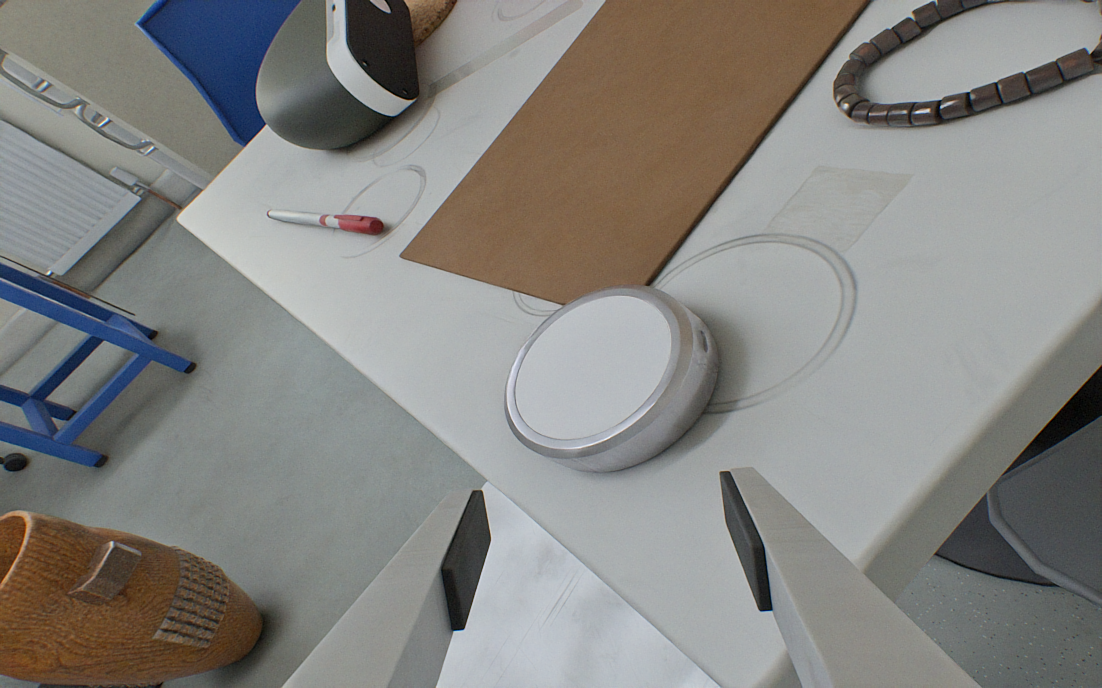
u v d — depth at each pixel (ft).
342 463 5.418
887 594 0.680
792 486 0.718
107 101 4.262
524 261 1.152
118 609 4.094
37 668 4.011
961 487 0.676
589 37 1.435
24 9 3.995
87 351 8.404
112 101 4.272
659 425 0.789
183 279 9.272
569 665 1.302
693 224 0.990
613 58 1.342
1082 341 0.678
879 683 0.299
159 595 4.251
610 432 0.798
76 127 10.211
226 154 4.613
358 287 1.421
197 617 4.390
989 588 2.828
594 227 1.101
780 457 0.741
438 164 1.523
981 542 2.883
